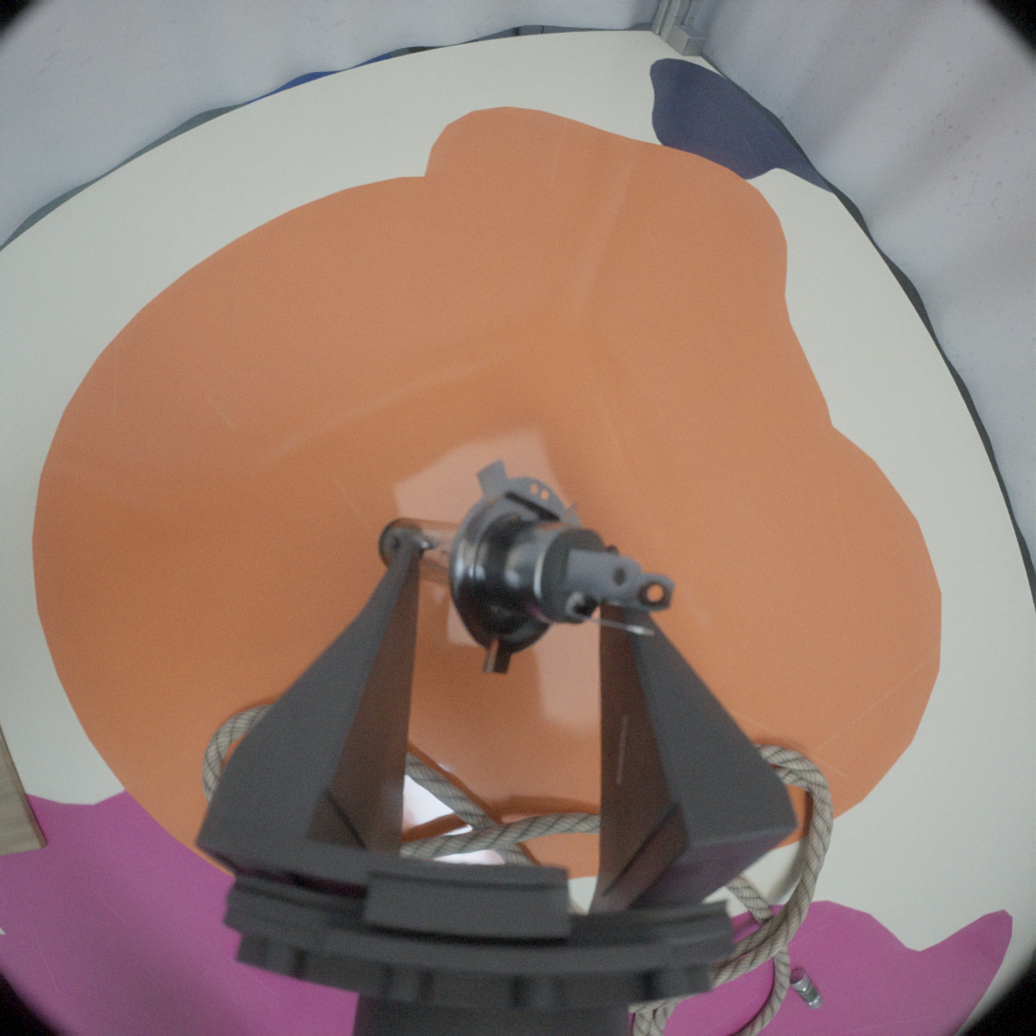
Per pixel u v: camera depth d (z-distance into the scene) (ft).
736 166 1.074
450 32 1.056
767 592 0.849
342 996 0.627
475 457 0.853
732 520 0.869
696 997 0.668
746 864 0.230
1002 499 0.958
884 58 0.687
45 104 0.614
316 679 0.285
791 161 1.113
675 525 0.858
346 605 0.787
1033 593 1.099
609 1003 0.164
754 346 0.950
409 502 0.829
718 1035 0.641
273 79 0.988
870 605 0.862
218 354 0.853
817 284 1.010
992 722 0.832
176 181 0.937
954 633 0.868
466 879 0.189
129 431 0.809
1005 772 0.807
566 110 1.060
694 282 0.968
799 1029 0.640
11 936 0.508
